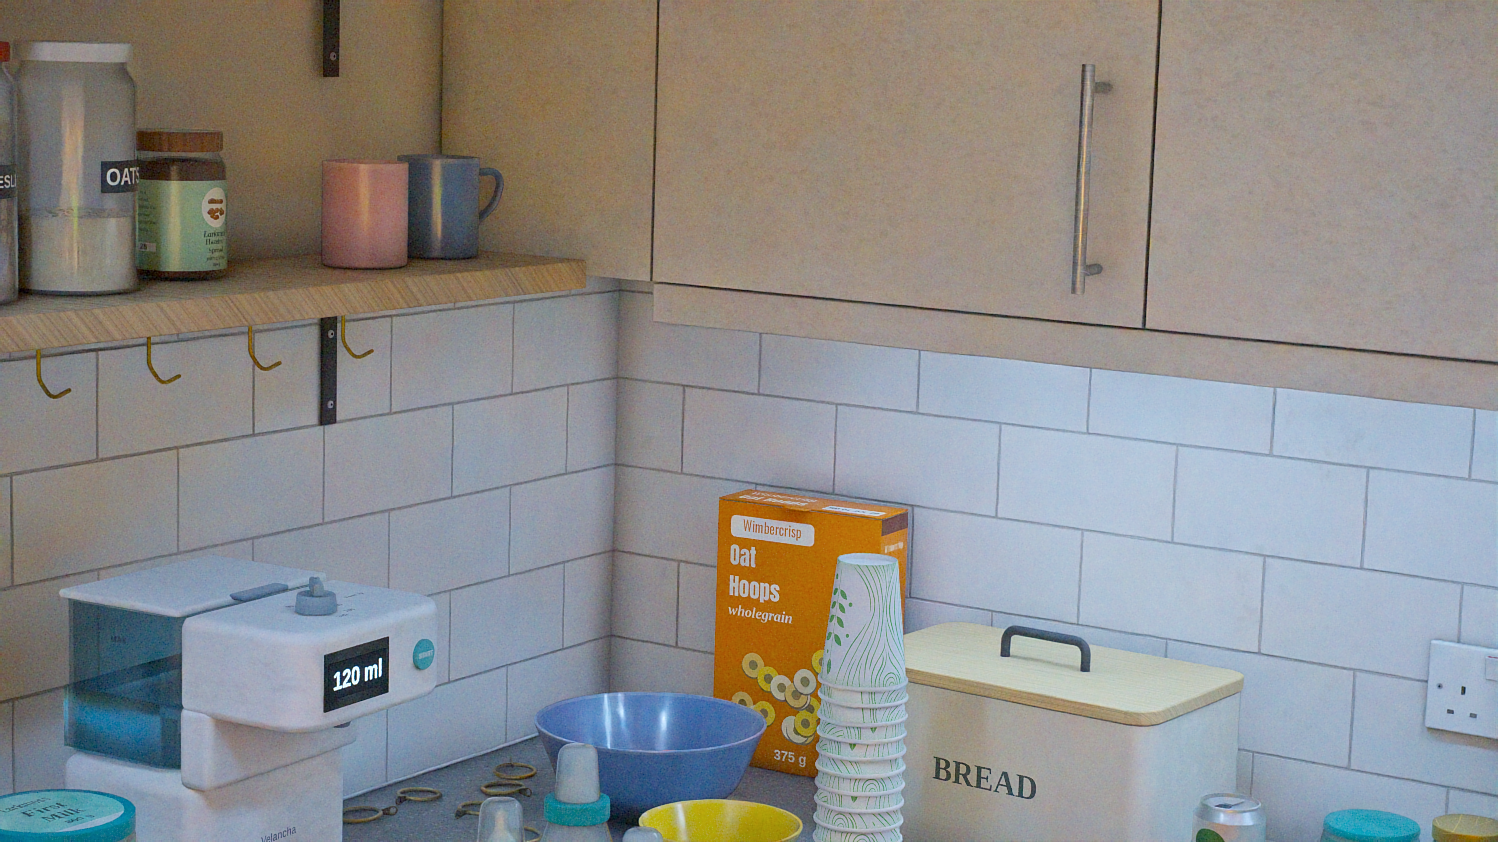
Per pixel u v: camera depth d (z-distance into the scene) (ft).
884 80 8.334
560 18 8.972
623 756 8.792
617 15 8.849
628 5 8.821
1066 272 8.073
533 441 9.876
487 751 9.821
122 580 7.720
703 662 10.193
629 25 8.828
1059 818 8.472
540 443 9.913
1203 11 7.753
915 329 8.385
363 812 9.063
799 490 9.882
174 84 8.245
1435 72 7.412
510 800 9.252
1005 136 8.133
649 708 9.513
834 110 8.441
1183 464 9.056
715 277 8.745
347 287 7.899
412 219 8.683
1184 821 8.534
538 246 9.121
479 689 9.764
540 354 9.856
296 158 8.726
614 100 8.891
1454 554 8.590
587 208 8.996
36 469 7.903
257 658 7.235
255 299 7.585
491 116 9.169
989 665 8.798
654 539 10.254
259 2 8.512
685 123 8.744
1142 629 9.202
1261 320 7.759
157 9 8.154
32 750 8.006
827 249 8.508
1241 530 8.970
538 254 9.125
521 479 9.840
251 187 8.569
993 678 8.627
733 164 8.662
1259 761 9.024
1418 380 7.543
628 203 8.905
